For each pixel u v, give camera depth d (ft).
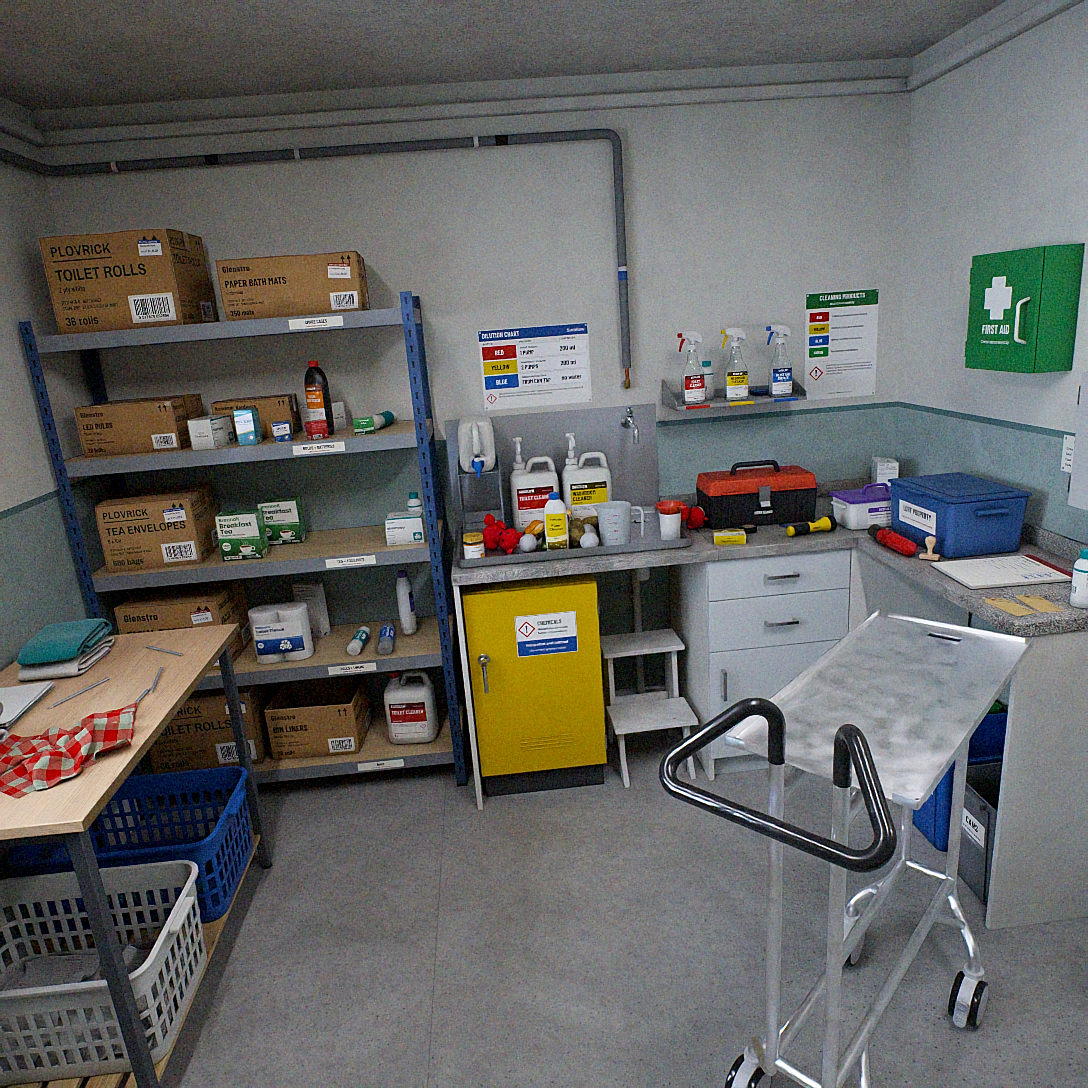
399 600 9.678
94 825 8.111
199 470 9.741
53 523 8.284
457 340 9.573
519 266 9.402
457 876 8.079
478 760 9.205
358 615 10.412
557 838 8.555
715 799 3.940
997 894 6.756
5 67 7.224
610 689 9.798
